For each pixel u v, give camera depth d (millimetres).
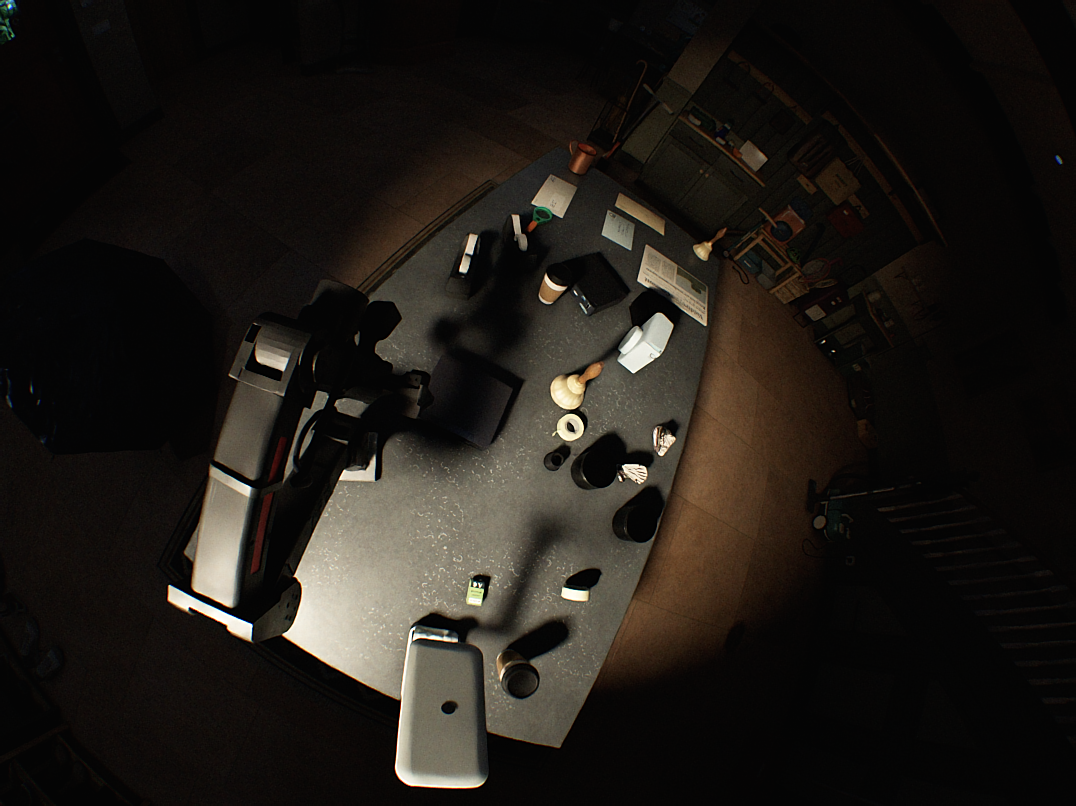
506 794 817
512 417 672
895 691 879
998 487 1249
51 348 317
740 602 1577
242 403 193
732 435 1987
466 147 2087
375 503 520
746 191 2201
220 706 569
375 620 445
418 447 584
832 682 1290
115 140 853
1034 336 1154
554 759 956
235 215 1268
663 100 2120
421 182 1808
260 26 1662
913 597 1162
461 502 578
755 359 2395
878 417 2950
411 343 647
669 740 1129
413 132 1971
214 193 1242
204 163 1254
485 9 2931
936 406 2201
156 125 1120
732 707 1300
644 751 1072
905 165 1457
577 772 949
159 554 694
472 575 536
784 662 1529
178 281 910
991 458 1408
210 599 145
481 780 174
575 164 1043
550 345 766
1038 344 1102
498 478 619
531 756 934
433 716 221
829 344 3117
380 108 1969
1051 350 950
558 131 2635
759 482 1948
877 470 2655
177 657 567
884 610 1304
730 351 2286
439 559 526
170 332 781
